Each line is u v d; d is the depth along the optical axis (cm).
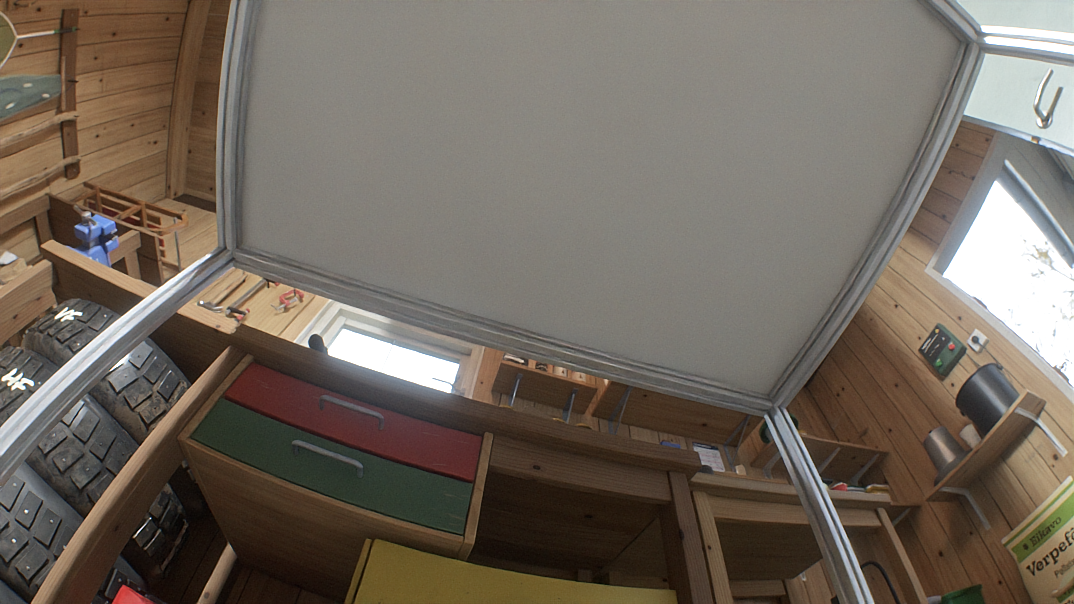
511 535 103.2
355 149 56.8
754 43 46.8
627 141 55.2
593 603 58.4
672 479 83.9
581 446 82.8
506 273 66.2
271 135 55.5
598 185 58.6
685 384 71.9
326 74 51.1
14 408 36.3
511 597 56.0
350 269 67.0
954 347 154.2
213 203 229.0
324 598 87.0
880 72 46.0
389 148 56.8
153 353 66.1
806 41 45.7
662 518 80.6
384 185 59.6
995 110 68.5
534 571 110.4
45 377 44.1
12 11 60.5
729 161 55.5
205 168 221.7
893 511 148.2
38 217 113.2
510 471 75.7
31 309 76.9
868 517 97.1
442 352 202.1
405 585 52.5
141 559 50.0
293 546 69.1
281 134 55.5
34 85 85.7
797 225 59.5
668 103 52.1
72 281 69.5
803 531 105.1
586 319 69.9
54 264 67.2
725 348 71.8
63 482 39.2
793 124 51.9
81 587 28.3
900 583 79.2
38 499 33.1
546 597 57.5
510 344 69.8
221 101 49.3
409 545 62.3
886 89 47.2
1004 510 103.5
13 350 43.6
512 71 51.1
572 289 67.2
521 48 49.5
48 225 120.8
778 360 72.8
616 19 47.0
